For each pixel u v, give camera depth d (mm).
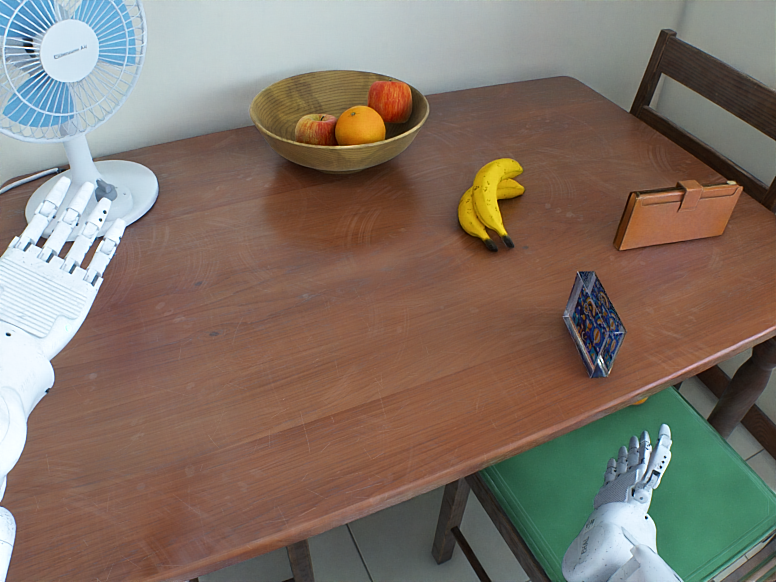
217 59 1011
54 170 963
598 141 1089
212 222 868
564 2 1223
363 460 586
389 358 685
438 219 887
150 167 980
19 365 351
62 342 419
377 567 1239
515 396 649
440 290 772
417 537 1292
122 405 623
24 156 968
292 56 1066
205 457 581
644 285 791
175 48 968
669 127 1223
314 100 1057
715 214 843
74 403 622
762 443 1469
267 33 1019
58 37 665
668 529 830
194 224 864
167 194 921
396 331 717
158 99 1012
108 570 490
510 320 735
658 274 809
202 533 522
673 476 895
